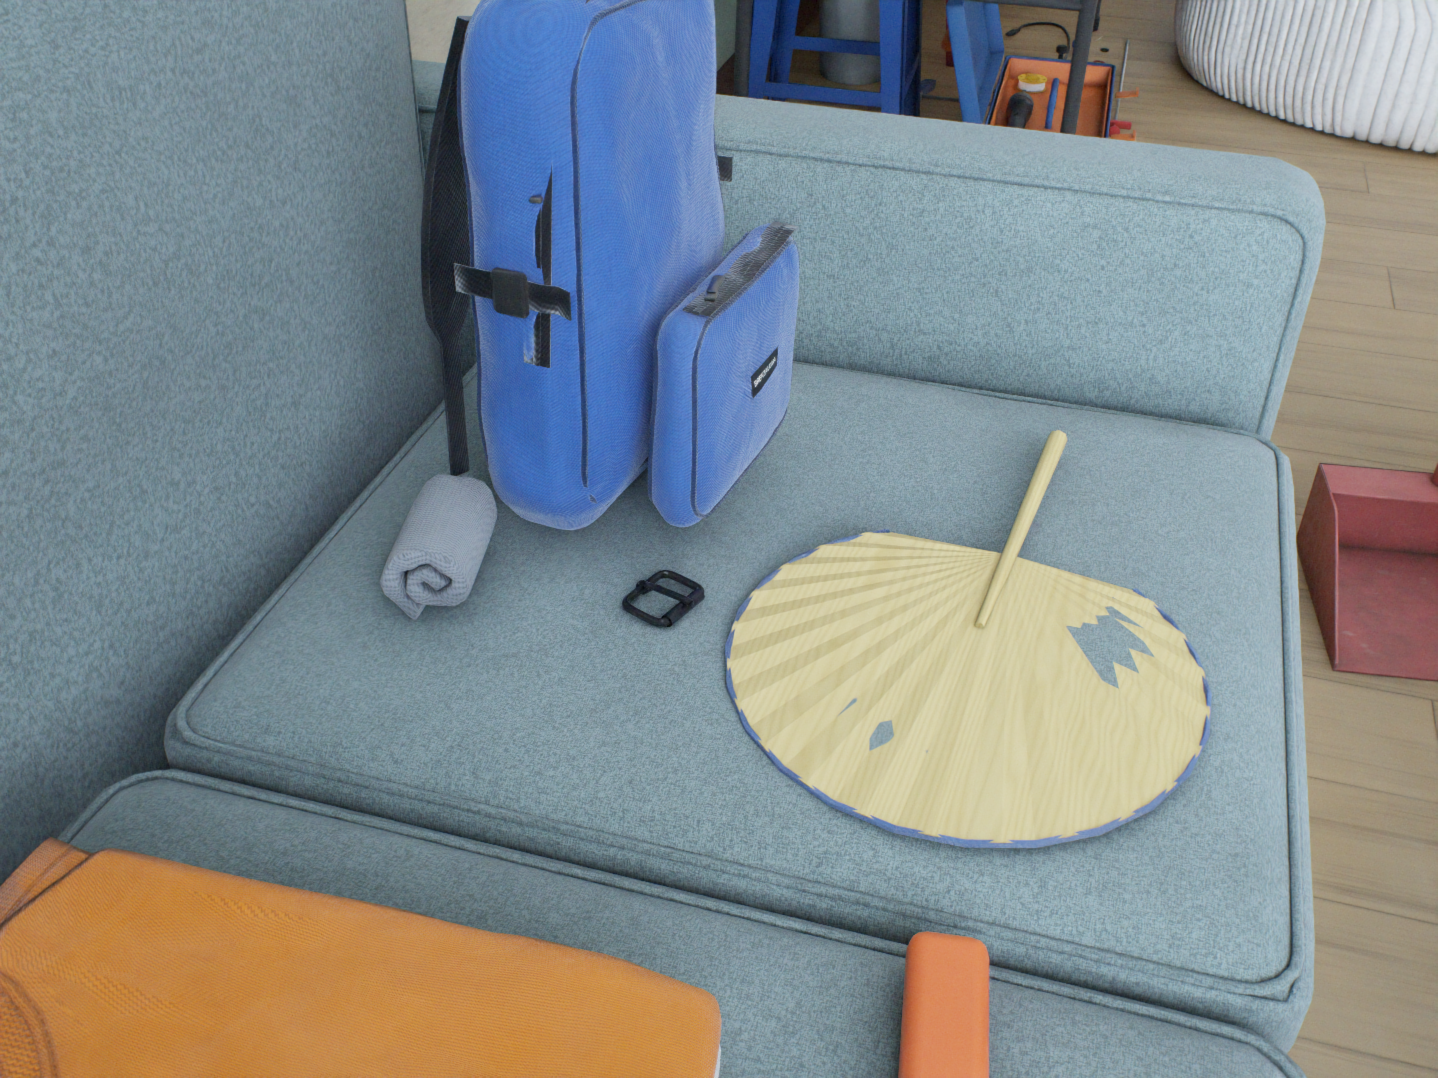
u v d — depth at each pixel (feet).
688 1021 1.908
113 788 2.626
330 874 2.413
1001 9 11.110
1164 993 2.327
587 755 2.658
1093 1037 2.188
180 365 2.853
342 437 3.584
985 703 2.731
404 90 3.666
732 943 2.325
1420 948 4.013
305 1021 1.929
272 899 2.083
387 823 2.564
